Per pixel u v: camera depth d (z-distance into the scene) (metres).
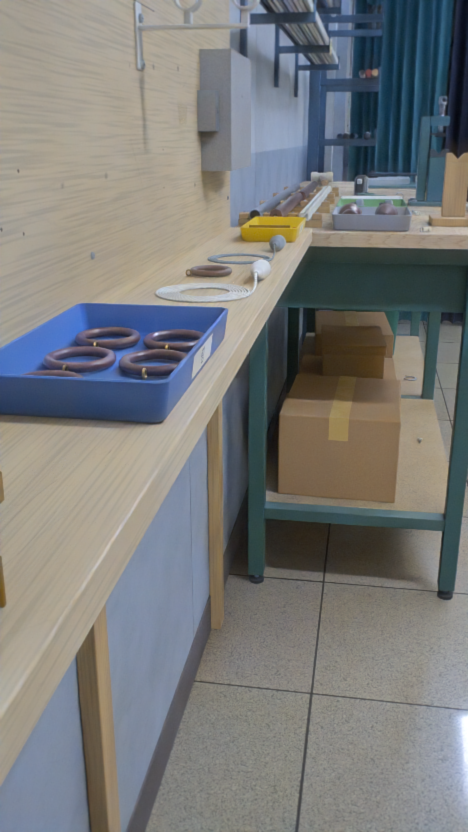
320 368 2.484
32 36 0.625
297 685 1.659
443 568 1.933
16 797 0.785
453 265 1.732
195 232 1.260
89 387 0.493
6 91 0.586
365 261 1.720
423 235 1.639
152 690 1.326
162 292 0.907
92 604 0.332
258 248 1.281
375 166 4.558
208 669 1.709
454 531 1.895
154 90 0.981
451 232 1.661
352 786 1.401
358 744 1.497
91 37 0.754
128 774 1.202
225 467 1.956
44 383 0.496
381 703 1.605
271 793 1.386
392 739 1.509
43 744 0.850
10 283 0.610
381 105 4.476
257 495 1.948
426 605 1.940
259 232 1.347
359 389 2.146
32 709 0.273
